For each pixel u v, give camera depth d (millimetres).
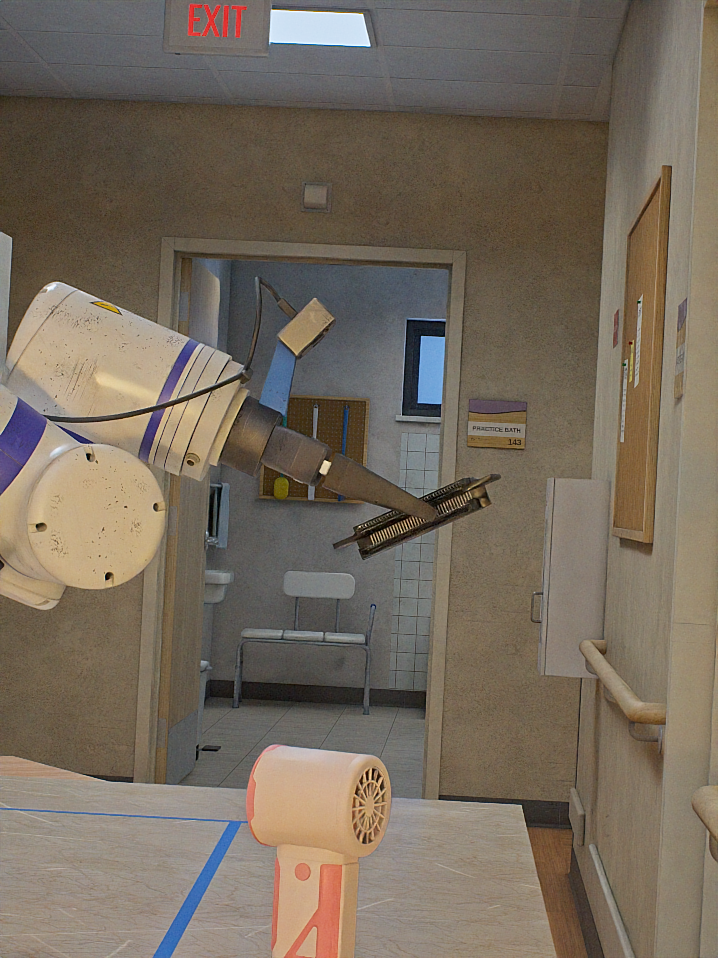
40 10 7784
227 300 14530
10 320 9516
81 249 9506
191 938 1830
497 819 2623
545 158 9427
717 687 4425
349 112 9464
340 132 9465
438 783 9407
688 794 4441
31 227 9516
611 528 6844
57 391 1830
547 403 9416
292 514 14618
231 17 7153
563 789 9397
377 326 14608
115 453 1689
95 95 9429
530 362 9421
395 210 9451
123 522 1689
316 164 9468
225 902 2000
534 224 9426
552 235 9422
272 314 14637
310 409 14596
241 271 14649
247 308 14645
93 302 1861
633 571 5809
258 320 1846
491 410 9418
